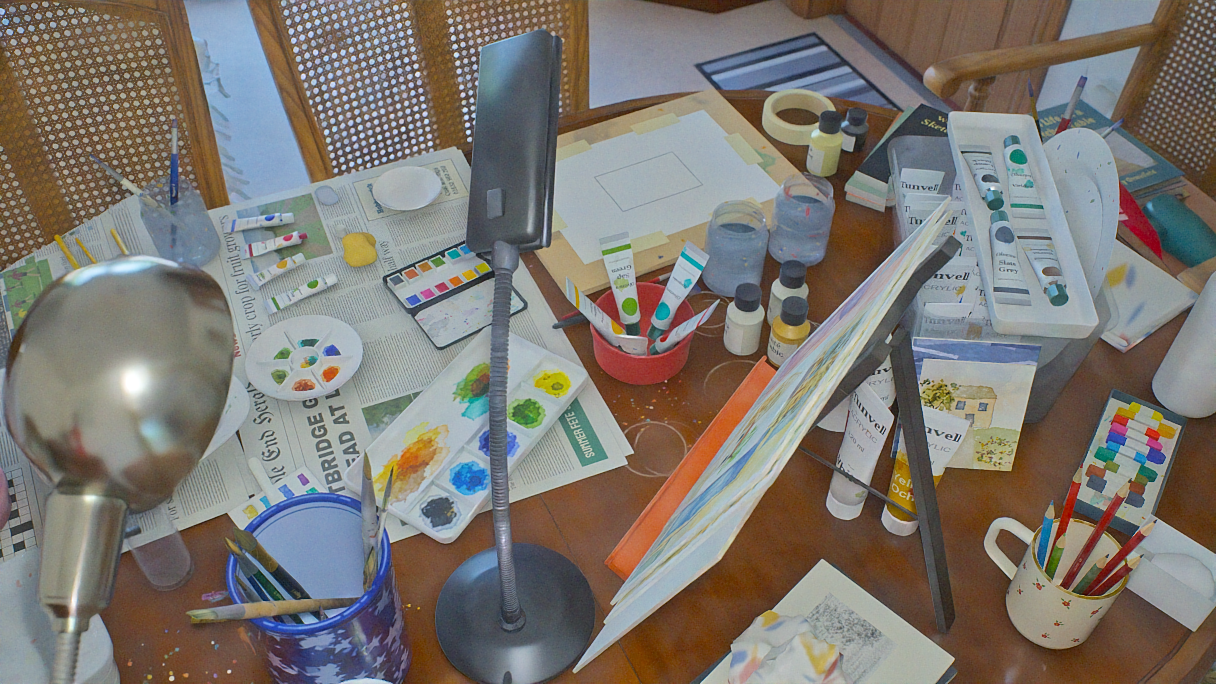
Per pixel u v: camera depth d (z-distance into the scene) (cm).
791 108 160.3
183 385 57.9
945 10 277.5
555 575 104.7
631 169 148.9
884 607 103.2
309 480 114.5
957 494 114.1
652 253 137.6
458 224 142.3
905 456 104.1
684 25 312.3
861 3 308.0
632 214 142.6
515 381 123.5
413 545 109.7
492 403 83.3
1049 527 96.8
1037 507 113.1
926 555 97.4
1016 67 188.7
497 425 83.9
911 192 128.1
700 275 136.3
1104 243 108.2
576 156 150.8
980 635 103.2
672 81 293.4
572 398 121.2
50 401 56.1
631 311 126.6
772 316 128.9
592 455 117.1
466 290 133.0
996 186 117.4
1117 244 138.9
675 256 137.3
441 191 146.8
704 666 101.0
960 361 110.8
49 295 58.8
